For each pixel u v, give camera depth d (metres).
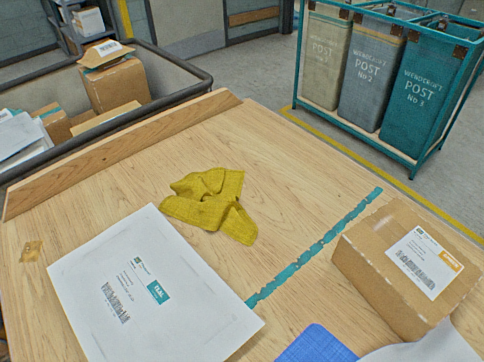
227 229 0.561
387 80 1.665
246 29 3.530
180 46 3.094
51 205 0.619
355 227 0.453
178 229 0.569
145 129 0.715
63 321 0.436
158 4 2.639
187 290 0.426
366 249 0.424
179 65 1.009
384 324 0.425
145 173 0.683
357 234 0.444
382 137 1.906
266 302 0.463
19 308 0.448
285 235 0.553
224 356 0.378
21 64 3.709
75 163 0.635
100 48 0.997
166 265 0.456
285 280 0.489
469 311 0.425
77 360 0.394
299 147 0.733
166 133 0.766
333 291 0.471
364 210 0.588
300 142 0.747
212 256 0.526
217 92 0.802
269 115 0.837
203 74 0.919
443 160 1.958
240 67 3.051
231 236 0.553
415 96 1.568
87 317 0.405
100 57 0.997
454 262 0.397
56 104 1.117
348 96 1.975
